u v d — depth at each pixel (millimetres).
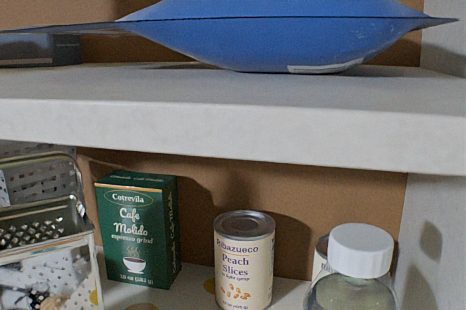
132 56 504
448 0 294
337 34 193
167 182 478
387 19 177
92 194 584
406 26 179
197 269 545
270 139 117
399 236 458
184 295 485
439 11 324
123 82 200
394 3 181
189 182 528
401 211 454
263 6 198
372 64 421
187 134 124
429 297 294
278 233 509
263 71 248
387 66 399
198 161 516
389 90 161
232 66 241
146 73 268
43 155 315
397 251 460
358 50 200
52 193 458
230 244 422
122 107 129
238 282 432
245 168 499
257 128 117
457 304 227
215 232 441
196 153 125
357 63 227
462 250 232
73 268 302
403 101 127
